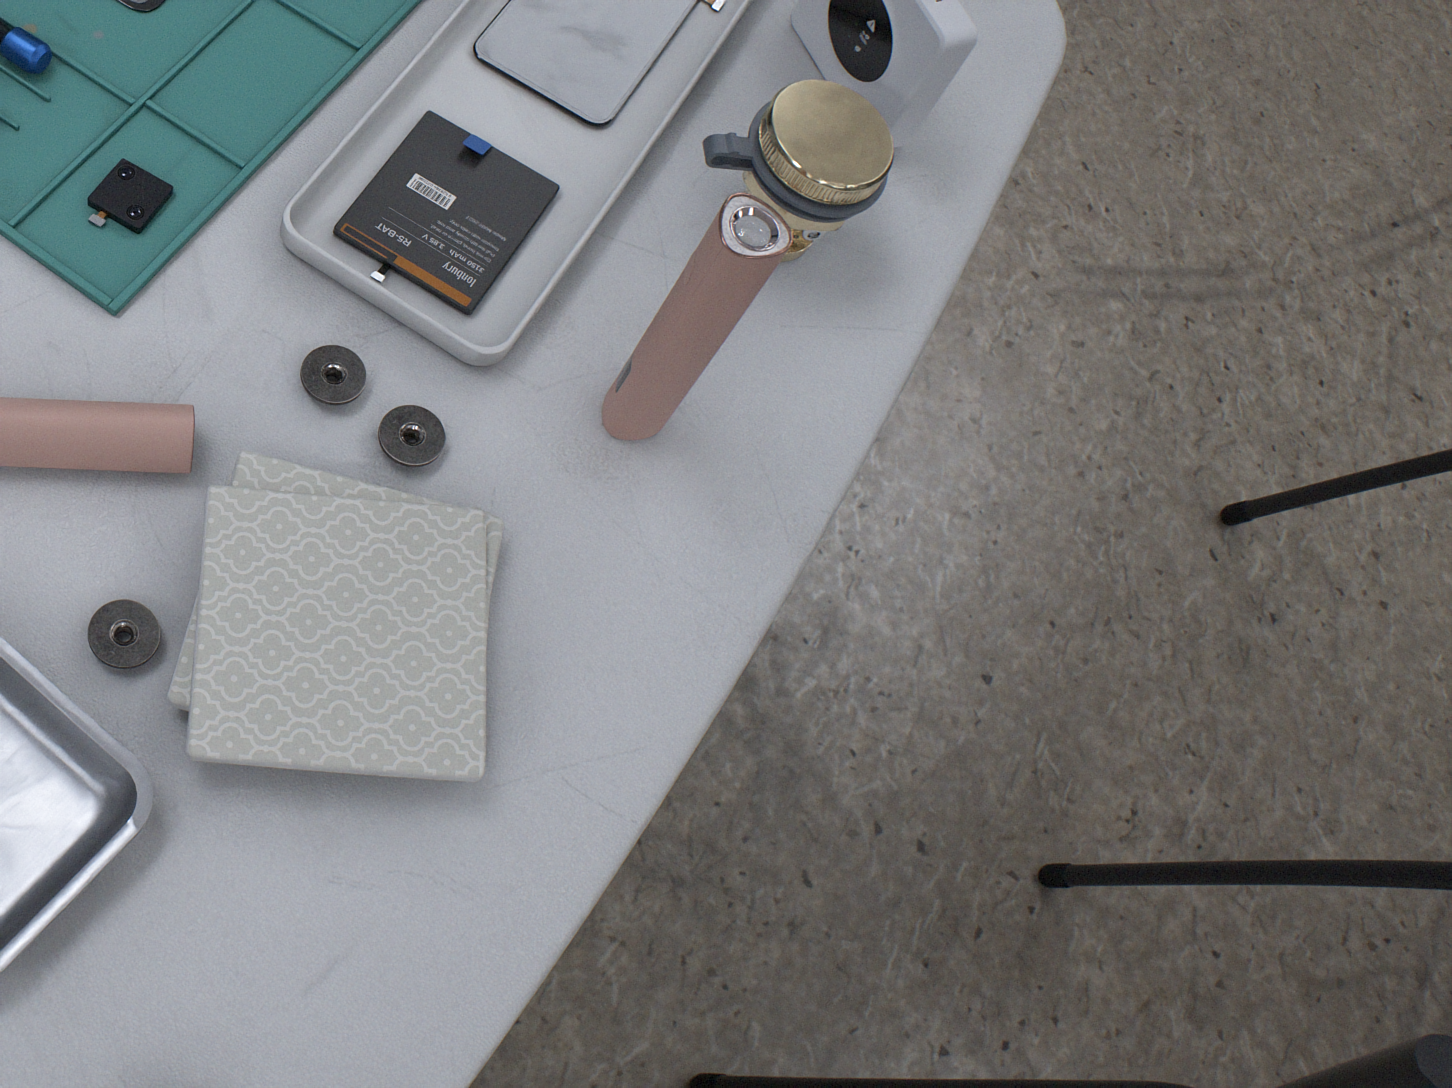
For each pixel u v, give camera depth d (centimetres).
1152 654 128.6
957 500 137.4
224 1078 47.9
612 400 59.3
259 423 60.4
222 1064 48.1
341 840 52.1
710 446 59.8
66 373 61.6
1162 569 133.0
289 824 52.4
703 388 61.2
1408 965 112.3
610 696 54.6
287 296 63.4
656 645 55.6
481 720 51.9
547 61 69.1
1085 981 113.4
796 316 62.9
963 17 60.8
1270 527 134.9
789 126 59.3
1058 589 132.4
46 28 70.3
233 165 66.4
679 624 56.0
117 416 57.7
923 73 62.1
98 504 58.7
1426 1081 41.8
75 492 58.9
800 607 132.3
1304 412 141.6
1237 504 133.3
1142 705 126.1
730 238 48.8
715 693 54.6
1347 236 153.5
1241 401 142.4
